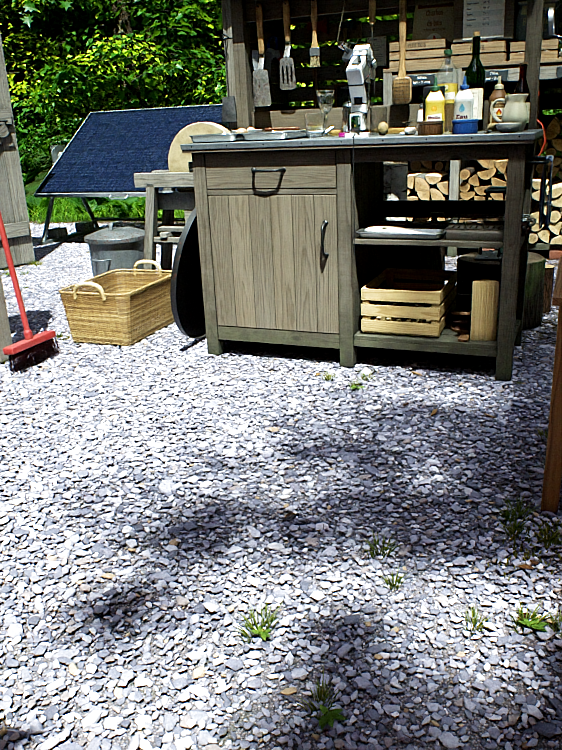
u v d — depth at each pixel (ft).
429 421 7.490
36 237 21.965
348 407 7.917
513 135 7.475
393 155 8.134
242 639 4.433
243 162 8.831
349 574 5.081
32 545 5.554
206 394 8.598
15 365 9.663
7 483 6.582
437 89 8.162
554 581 4.844
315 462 6.674
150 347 10.481
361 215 8.954
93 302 11.324
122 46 31.915
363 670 4.151
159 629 4.620
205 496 6.202
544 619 4.538
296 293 9.141
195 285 10.102
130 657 4.380
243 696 3.994
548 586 4.828
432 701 3.912
